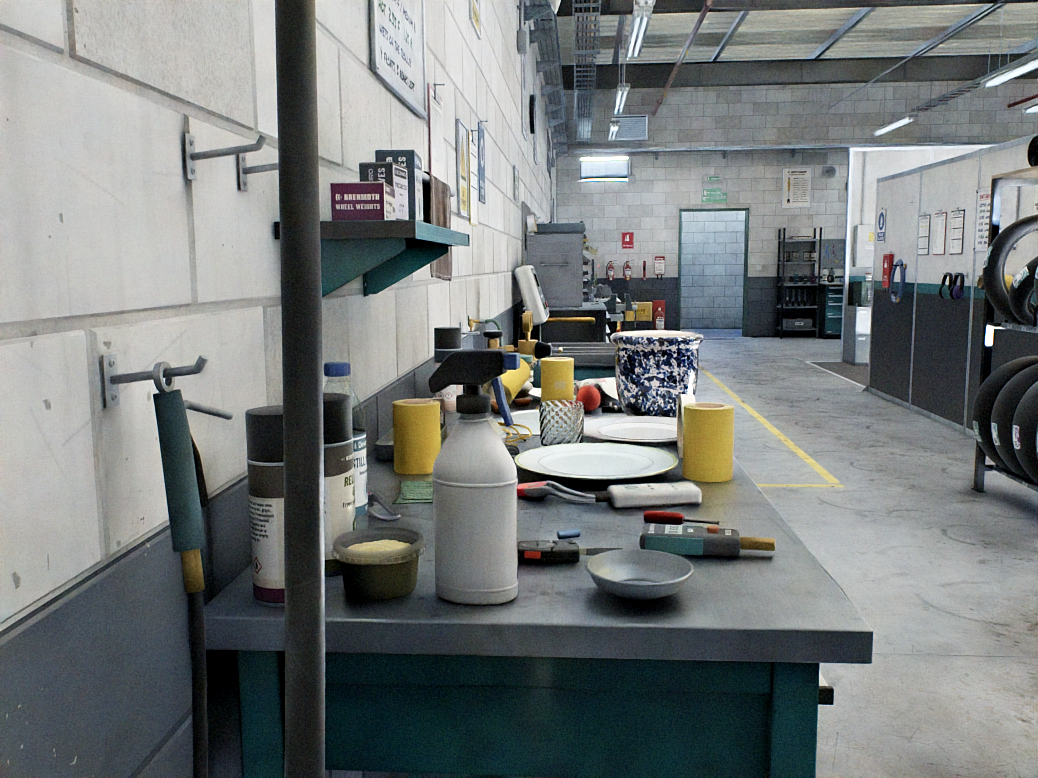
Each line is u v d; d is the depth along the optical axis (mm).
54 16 668
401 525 1198
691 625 859
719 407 1452
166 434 731
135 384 789
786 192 14718
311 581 264
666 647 862
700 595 936
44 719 655
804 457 5756
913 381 7471
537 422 1866
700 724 928
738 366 10812
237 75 1025
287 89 262
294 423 263
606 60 13236
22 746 629
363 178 1292
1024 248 5607
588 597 933
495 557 906
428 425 1485
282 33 262
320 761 266
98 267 729
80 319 708
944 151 10796
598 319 5144
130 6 780
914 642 2954
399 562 930
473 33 3308
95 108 725
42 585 654
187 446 737
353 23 1551
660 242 14976
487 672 916
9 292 615
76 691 697
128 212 778
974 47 12715
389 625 879
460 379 903
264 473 897
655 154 14790
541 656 873
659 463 1480
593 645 867
